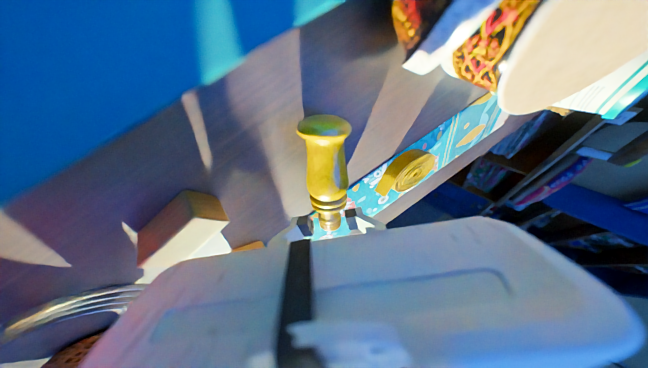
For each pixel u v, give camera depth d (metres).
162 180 0.120
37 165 0.053
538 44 0.082
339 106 0.151
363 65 0.136
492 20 0.092
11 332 0.121
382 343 0.056
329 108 0.147
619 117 0.580
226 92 0.105
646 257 1.240
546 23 0.075
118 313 0.188
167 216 0.125
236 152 0.133
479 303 0.068
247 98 0.112
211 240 0.184
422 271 0.082
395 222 2.671
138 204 0.123
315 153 0.141
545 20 0.073
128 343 0.075
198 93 0.099
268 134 0.136
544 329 0.051
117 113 0.054
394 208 0.422
